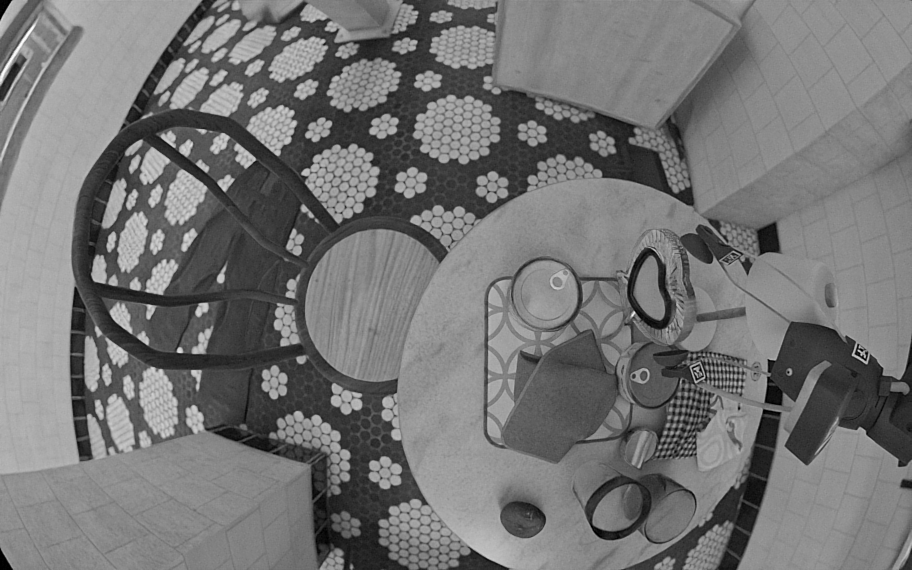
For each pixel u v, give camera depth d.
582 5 0.771
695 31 0.676
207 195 1.256
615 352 0.386
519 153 1.254
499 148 1.259
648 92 1.050
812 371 0.104
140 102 1.348
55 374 0.809
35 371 0.626
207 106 1.366
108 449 1.011
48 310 0.801
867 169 0.439
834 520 0.373
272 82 1.366
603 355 0.386
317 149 1.275
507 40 1.024
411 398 0.383
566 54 1.015
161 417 1.070
